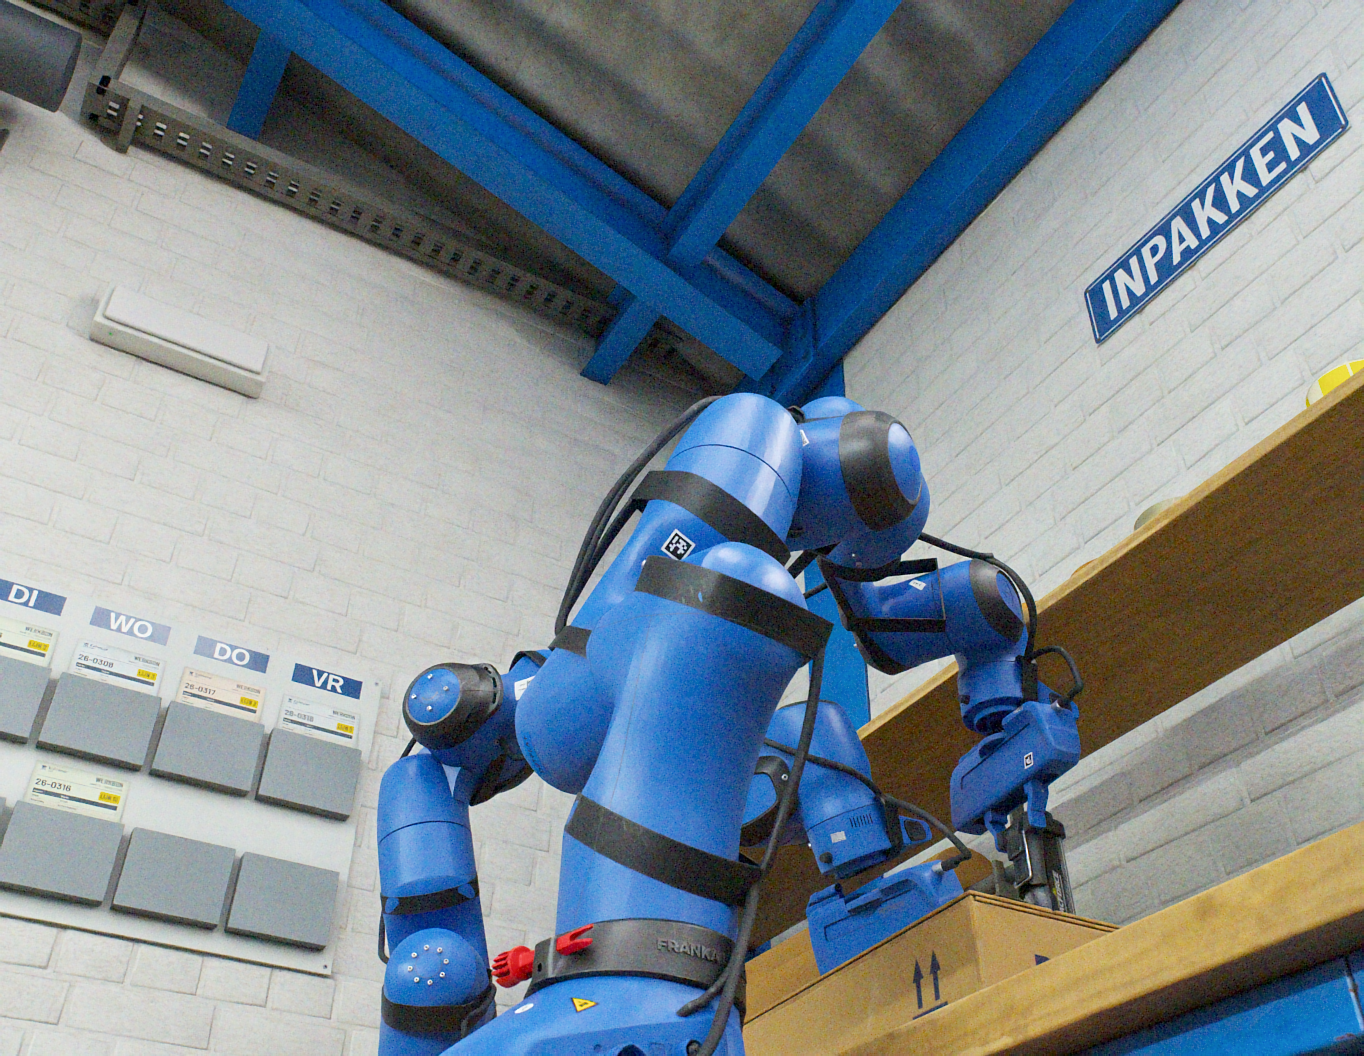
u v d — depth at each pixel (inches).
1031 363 96.67
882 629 57.79
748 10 112.07
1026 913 39.32
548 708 35.78
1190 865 69.61
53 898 81.41
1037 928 39.17
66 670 89.19
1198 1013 28.99
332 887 89.83
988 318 103.73
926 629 57.51
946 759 74.82
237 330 112.24
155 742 89.76
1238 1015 28.10
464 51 120.95
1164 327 85.08
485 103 121.26
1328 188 76.50
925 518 51.73
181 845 86.09
